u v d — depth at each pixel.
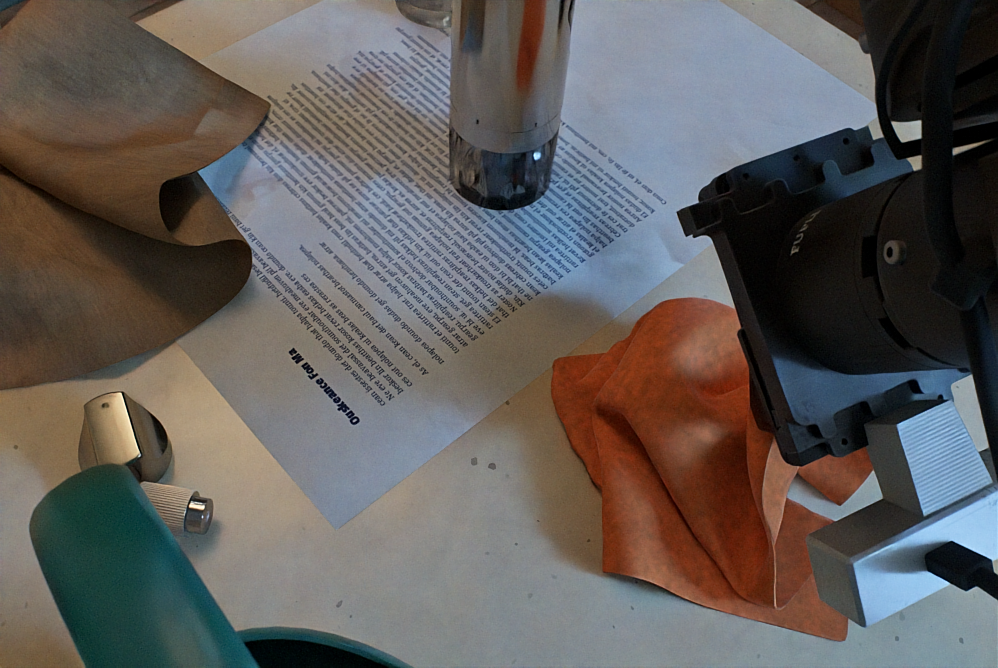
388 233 0.507
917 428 0.296
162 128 0.525
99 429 0.405
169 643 0.160
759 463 0.401
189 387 0.449
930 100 0.189
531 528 0.418
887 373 0.310
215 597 0.393
